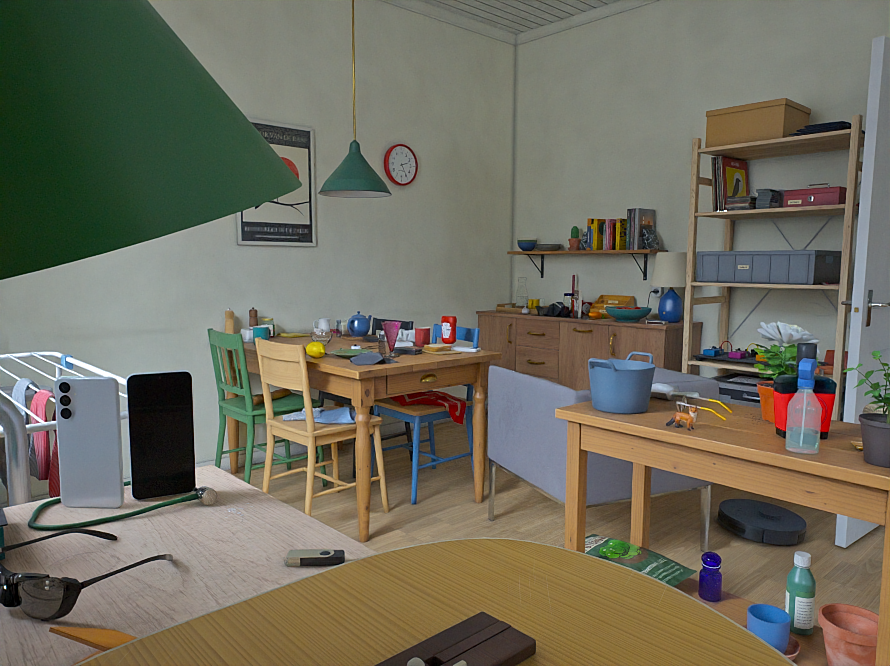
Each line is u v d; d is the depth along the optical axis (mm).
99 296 3297
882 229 2776
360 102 4226
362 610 373
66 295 3199
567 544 1992
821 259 3321
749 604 1945
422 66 4539
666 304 4101
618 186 4564
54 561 685
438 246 4777
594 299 4774
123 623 568
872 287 2726
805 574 1776
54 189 207
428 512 3174
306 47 3940
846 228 3127
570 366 4420
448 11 4590
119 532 757
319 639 344
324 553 680
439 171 4722
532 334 4584
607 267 4675
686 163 4196
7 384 3070
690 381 2613
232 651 334
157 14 248
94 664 324
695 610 375
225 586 632
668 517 3128
